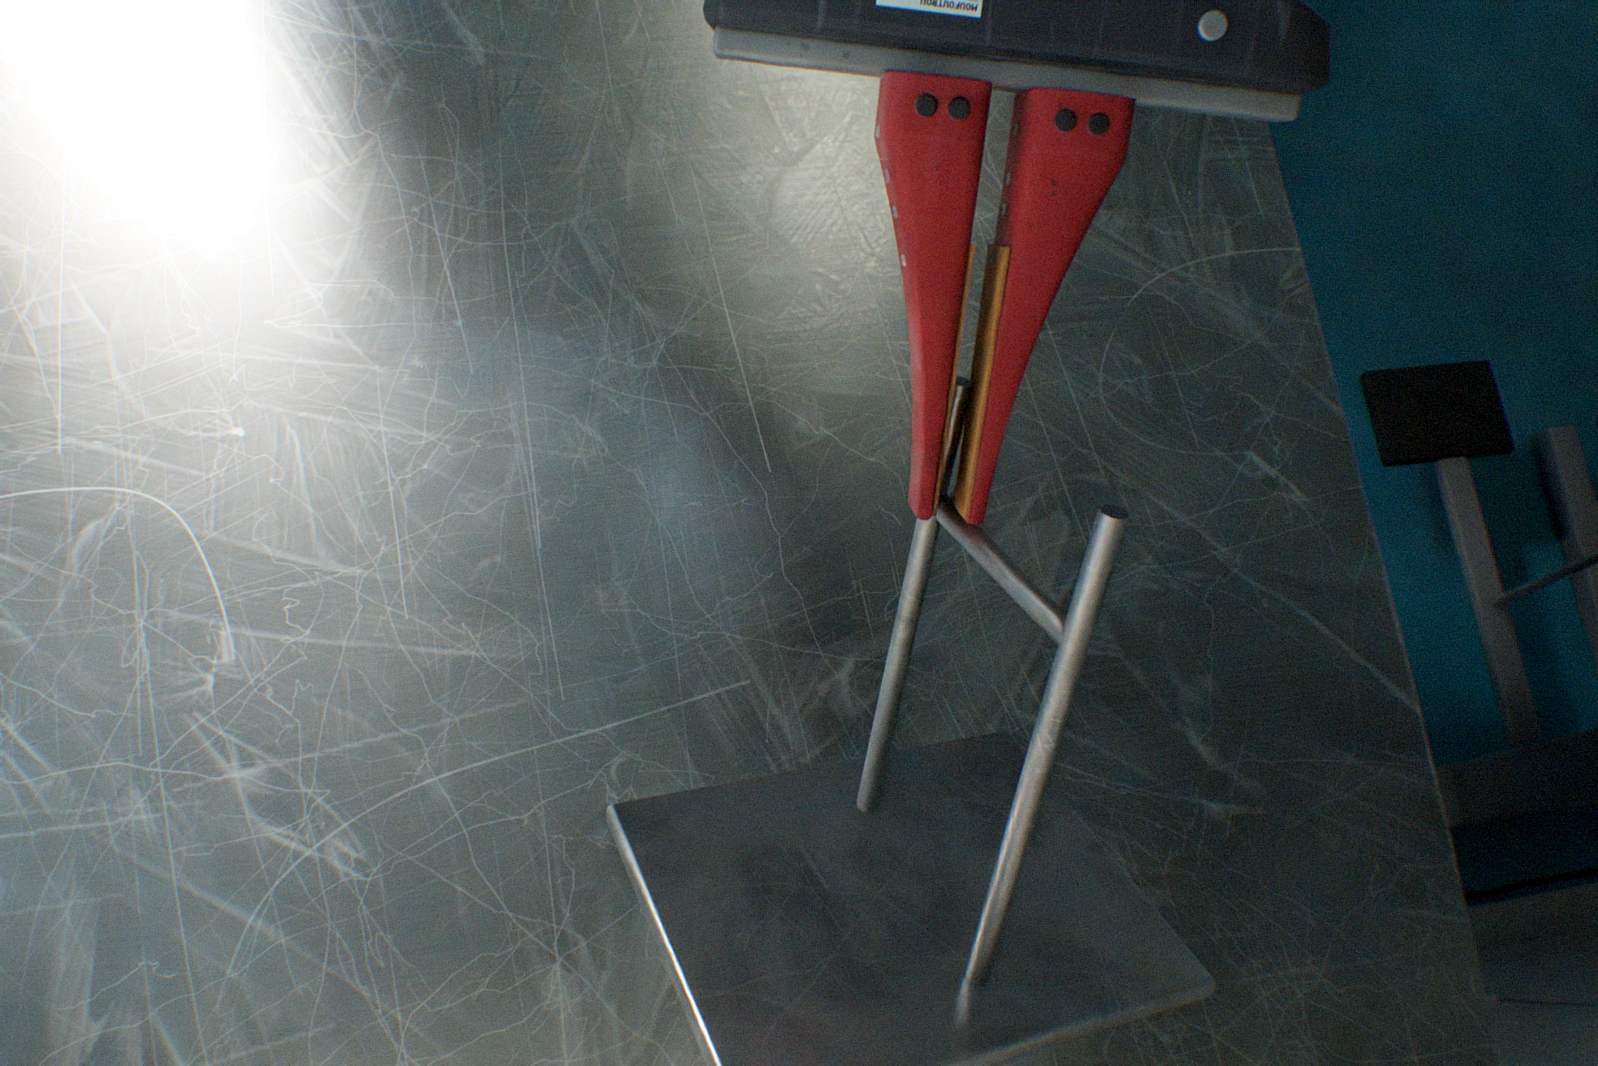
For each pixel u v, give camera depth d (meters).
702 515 0.604
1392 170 1.552
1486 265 1.520
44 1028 0.527
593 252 0.642
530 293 0.634
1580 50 1.622
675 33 0.681
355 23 0.674
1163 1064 0.543
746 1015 0.296
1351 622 0.603
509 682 0.578
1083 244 0.655
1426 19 1.621
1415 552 1.411
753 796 0.359
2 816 0.551
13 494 0.593
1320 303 1.495
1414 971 0.558
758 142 0.664
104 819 0.553
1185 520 0.614
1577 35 1.629
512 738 0.570
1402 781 0.582
